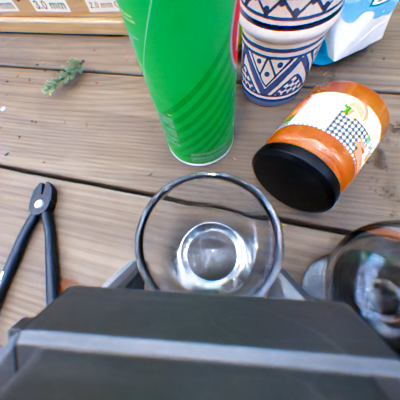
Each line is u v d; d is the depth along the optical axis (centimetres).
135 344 5.5
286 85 21.5
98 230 21.6
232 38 12.9
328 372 5.1
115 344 5.5
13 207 24.0
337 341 5.6
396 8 27.5
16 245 21.2
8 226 23.2
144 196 22.5
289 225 19.4
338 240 18.3
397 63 24.3
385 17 20.7
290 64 19.3
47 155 26.0
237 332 5.9
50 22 33.5
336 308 6.9
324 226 19.1
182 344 5.5
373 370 5.0
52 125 27.8
